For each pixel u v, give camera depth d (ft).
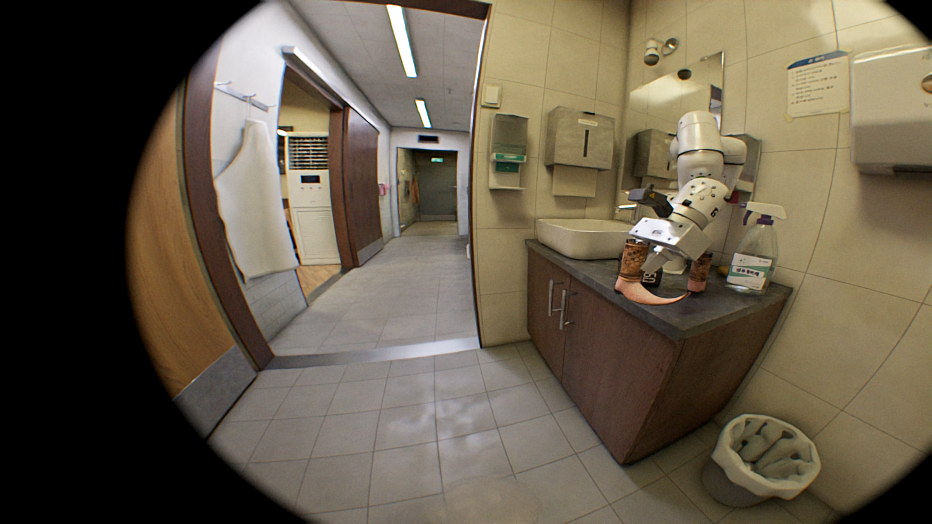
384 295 5.492
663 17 2.512
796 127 1.636
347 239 6.981
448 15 3.447
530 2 2.432
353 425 1.945
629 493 1.540
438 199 22.150
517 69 2.764
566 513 1.339
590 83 3.244
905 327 1.087
